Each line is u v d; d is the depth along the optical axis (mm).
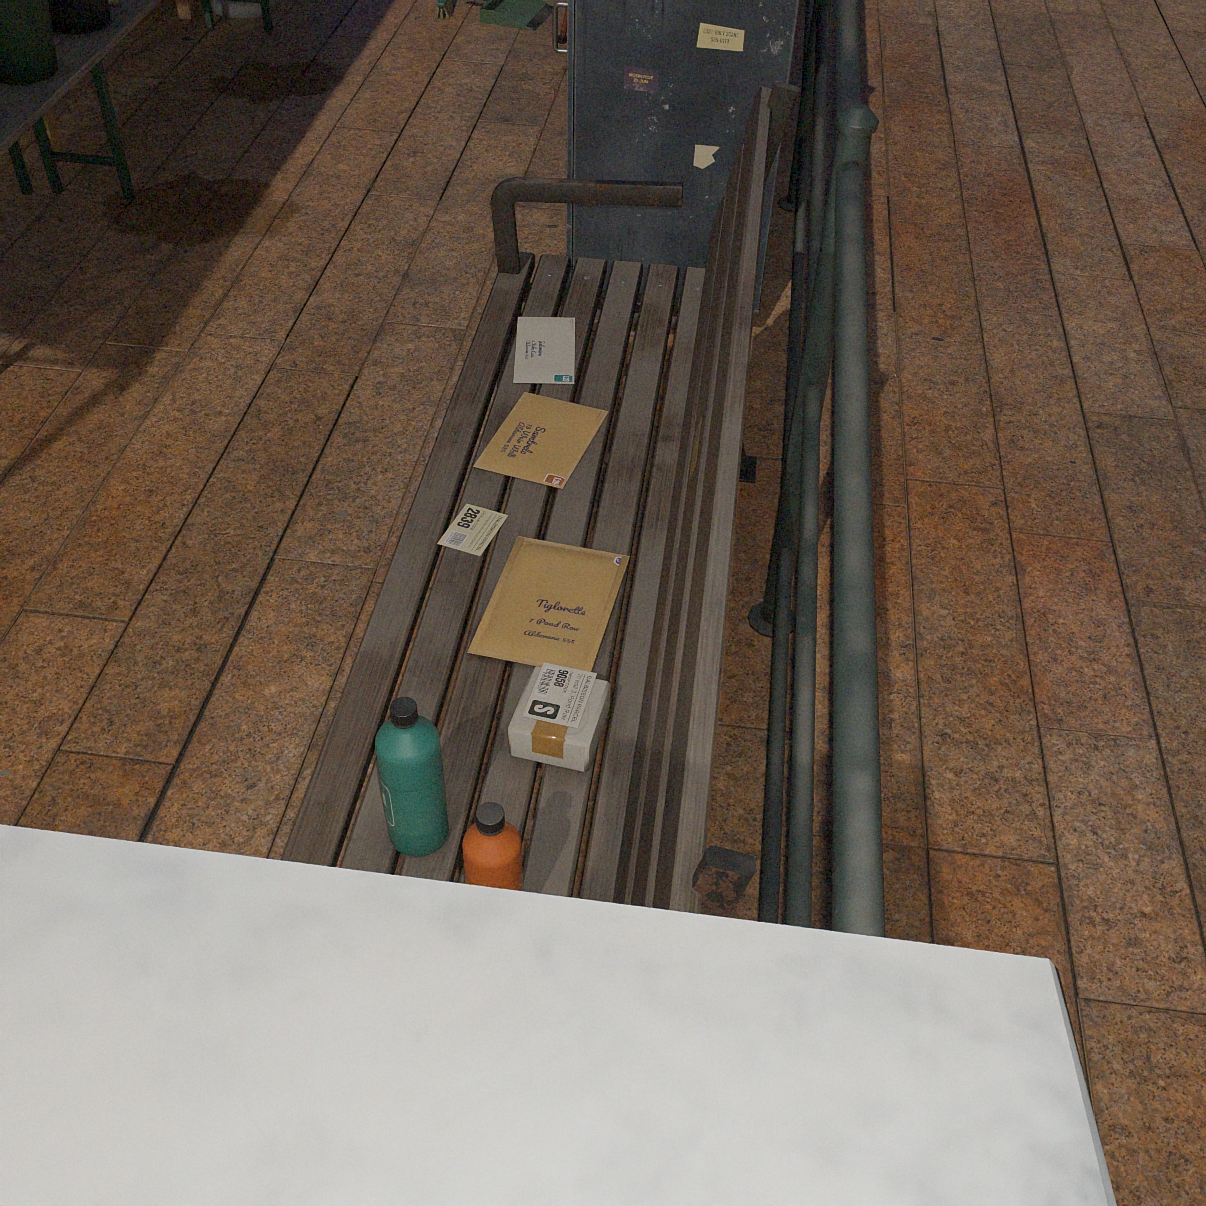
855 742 1074
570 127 2912
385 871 1574
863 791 1038
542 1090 269
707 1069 276
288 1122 259
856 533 1263
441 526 2034
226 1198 244
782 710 2085
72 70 3288
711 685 1297
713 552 1436
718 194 2976
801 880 1430
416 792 1495
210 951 297
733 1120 265
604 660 1835
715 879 1109
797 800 1510
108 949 295
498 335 2423
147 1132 255
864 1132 265
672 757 1312
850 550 1245
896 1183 255
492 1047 278
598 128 2903
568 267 2616
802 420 2164
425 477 2117
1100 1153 266
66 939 297
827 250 1944
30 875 314
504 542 2008
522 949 303
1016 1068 281
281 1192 246
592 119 2890
